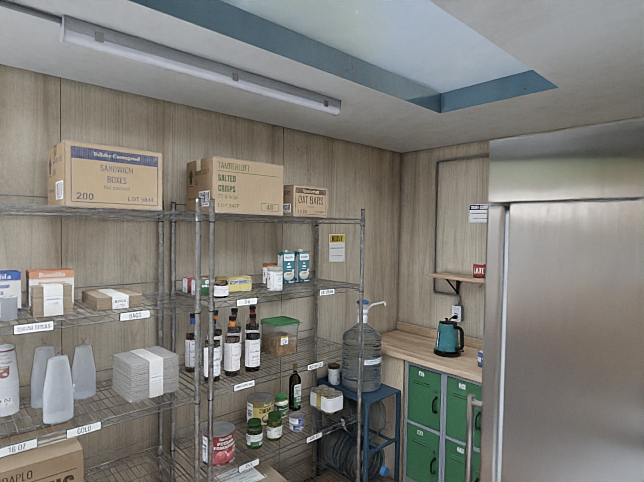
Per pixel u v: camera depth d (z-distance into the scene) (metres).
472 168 3.027
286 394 2.546
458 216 3.113
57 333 1.869
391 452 2.944
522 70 1.963
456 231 3.127
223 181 1.971
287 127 2.686
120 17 1.306
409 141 3.045
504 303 1.132
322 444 3.000
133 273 2.080
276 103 2.175
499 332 1.135
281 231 2.685
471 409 1.233
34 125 1.784
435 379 2.669
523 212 1.081
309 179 2.827
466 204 3.065
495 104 2.130
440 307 3.234
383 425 2.994
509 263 1.109
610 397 0.945
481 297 2.988
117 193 1.652
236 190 2.017
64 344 1.889
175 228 2.175
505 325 1.131
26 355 1.795
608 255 0.945
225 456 1.994
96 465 1.998
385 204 3.376
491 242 1.145
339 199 3.025
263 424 2.377
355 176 3.128
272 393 2.684
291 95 1.894
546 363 1.044
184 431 2.291
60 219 1.861
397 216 3.487
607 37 1.385
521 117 2.362
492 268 1.143
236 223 2.461
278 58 1.600
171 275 2.176
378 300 3.361
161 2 1.270
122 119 2.019
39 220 1.809
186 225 2.255
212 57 1.601
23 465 1.504
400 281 3.512
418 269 3.379
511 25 1.315
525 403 1.083
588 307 0.975
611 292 0.941
